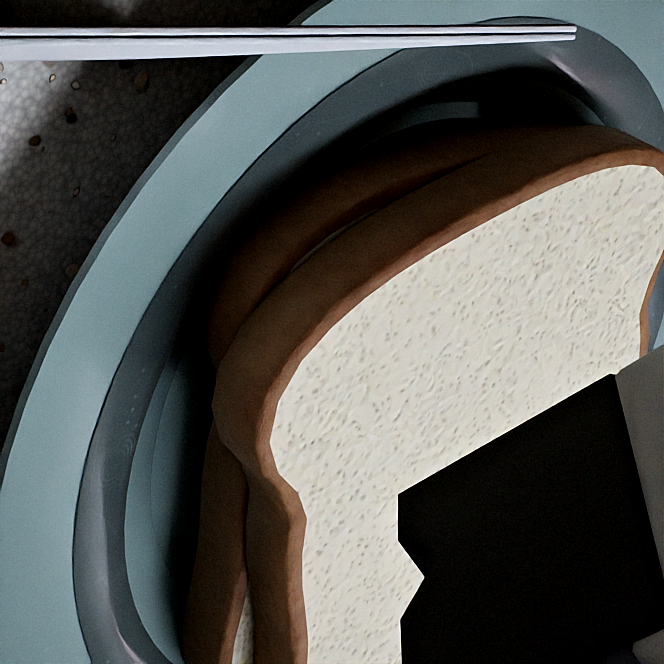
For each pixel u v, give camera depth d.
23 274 0.286
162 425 0.317
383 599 0.336
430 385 0.315
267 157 0.289
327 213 0.297
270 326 0.289
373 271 0.291
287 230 0.296
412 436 0.319
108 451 0.296
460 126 0.336
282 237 0.295
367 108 0.301
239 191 0.288
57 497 0.292
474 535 0.061
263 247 0.296
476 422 0.331
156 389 0.302
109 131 0.284
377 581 0.332
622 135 0.335
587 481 0.059
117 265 0.276
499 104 0.336
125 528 0.312
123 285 0.280
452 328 0.312
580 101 0.345
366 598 0.332
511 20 0.315
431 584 0.060
